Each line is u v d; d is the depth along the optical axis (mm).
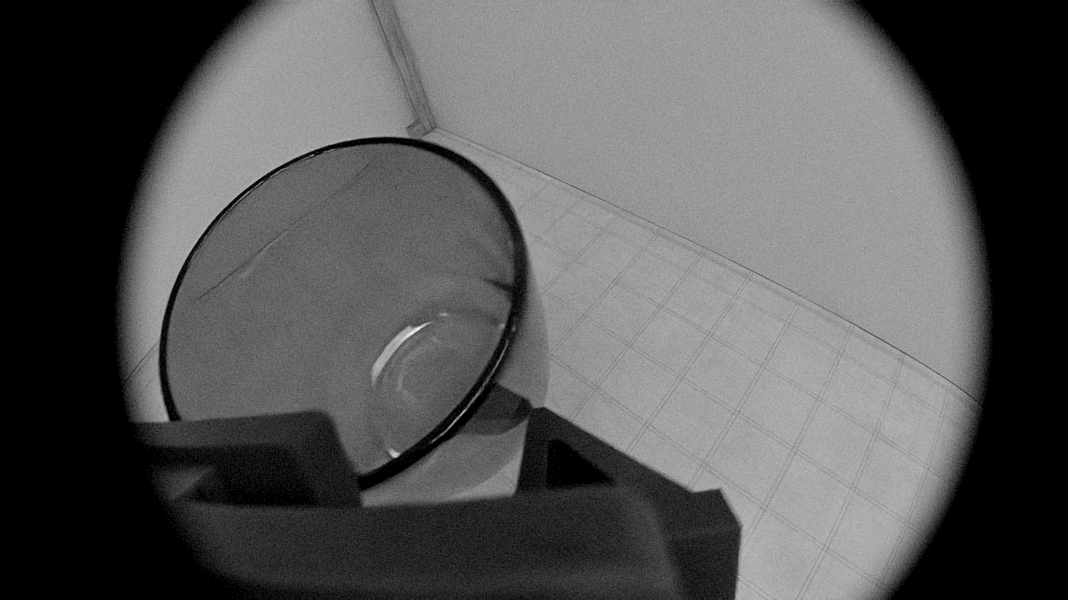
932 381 277
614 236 396
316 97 414
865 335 307
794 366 301
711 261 366
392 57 452
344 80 429
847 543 230
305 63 384
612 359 323
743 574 231
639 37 262
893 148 201
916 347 281
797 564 229
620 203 411
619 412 299
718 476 266
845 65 189
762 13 199
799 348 309
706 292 348
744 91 243
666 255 375
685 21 233
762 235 318
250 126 374
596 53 296
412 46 441
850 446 263
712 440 279
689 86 266
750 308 334
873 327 301
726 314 334
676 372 311
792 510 247
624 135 341
